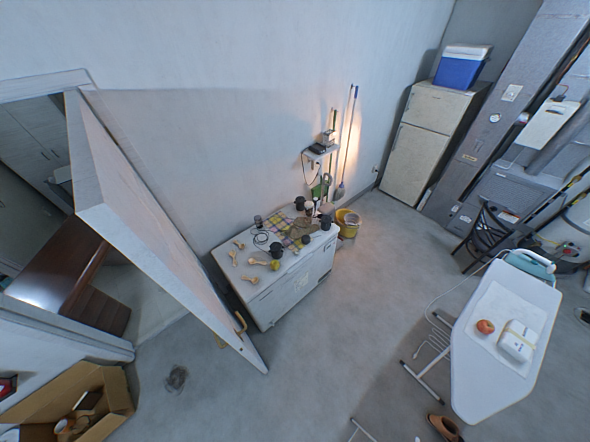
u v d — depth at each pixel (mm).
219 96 1198
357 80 1876
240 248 1683
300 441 1528
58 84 794
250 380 1785
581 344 1878
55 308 1524
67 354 1456
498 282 1406
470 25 2221
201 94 1133
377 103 2280
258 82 1301
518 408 1607
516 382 1046
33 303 1555
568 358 1811
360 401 1667
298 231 1801
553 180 1939
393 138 3030
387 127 2729
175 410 1670
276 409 1653
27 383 1379
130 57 887
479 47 1929
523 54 1656
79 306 1626
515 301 1316
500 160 2197
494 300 1325
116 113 953
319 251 1816
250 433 1566
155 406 1691
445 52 2085
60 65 781
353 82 1856
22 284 1667
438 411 1611
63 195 2624
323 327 2052
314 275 2080
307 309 2177
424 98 2309
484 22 2139
